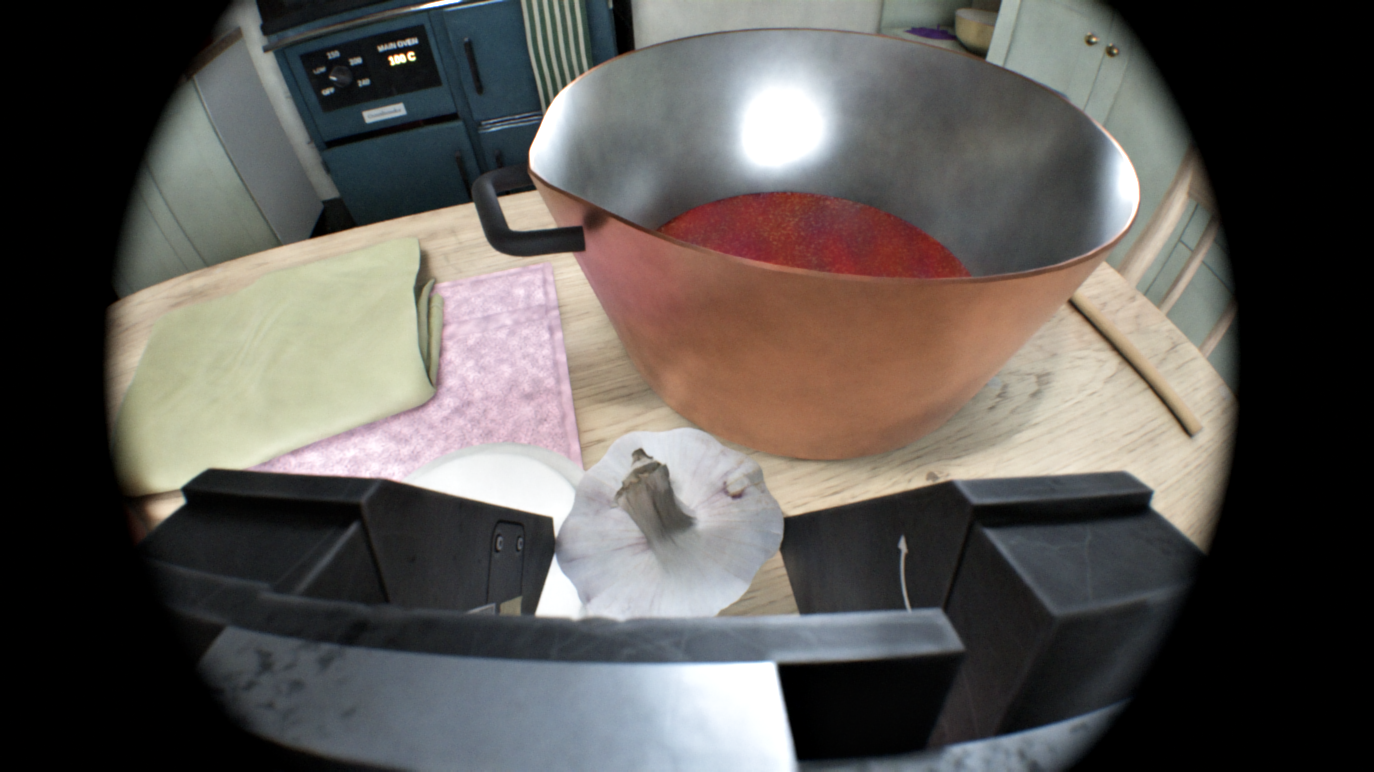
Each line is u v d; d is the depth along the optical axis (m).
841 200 0.426
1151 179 1.004
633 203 0.373
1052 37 1.152
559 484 0.223
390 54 1.319
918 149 0.369
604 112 0.323
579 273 0.408
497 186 0.238
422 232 0.464
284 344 0.322
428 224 0.473
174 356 0.340
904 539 0.065
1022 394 0.306
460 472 0.229
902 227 0.396
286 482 0.052
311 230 1.663
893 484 0.270
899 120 0.368
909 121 0.364
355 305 0.360
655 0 1.600
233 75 1.249
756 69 0.375
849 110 0.384
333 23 1.162
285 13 1.171
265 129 1.430
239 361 0.329
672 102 0.366
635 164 0.364
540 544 0.123
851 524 0.085
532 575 0.115
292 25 1.172
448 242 0.450
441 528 0.068
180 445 0.276
